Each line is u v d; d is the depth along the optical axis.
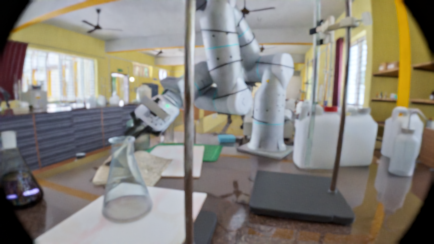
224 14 0.522
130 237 0.263
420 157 0.651
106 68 7.769
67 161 2.756
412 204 0.365
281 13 4.794
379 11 3.000
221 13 0.519
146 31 6.471
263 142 0.781
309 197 0.401
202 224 0.312
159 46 6.978
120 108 3.875
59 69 5.894
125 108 4.022
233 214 0.375
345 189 0.473
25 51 4.495
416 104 2.167
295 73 10.606
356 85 4.103
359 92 4.048
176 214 0.328
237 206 0.405
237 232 0.322
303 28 5.773
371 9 3.033
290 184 0.466
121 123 3.930
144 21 5.522
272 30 6.002
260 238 0.306
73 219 0.288
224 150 0.824
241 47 0.704
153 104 0.526
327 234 0.308
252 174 0.576
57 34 5.507
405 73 2.242
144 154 0.632
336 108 0.606
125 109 4.024
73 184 0.465
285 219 0.358
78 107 3.092
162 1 4.262
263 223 0.347
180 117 9.109
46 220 0.308
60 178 0.491
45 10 3.406
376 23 3.051
